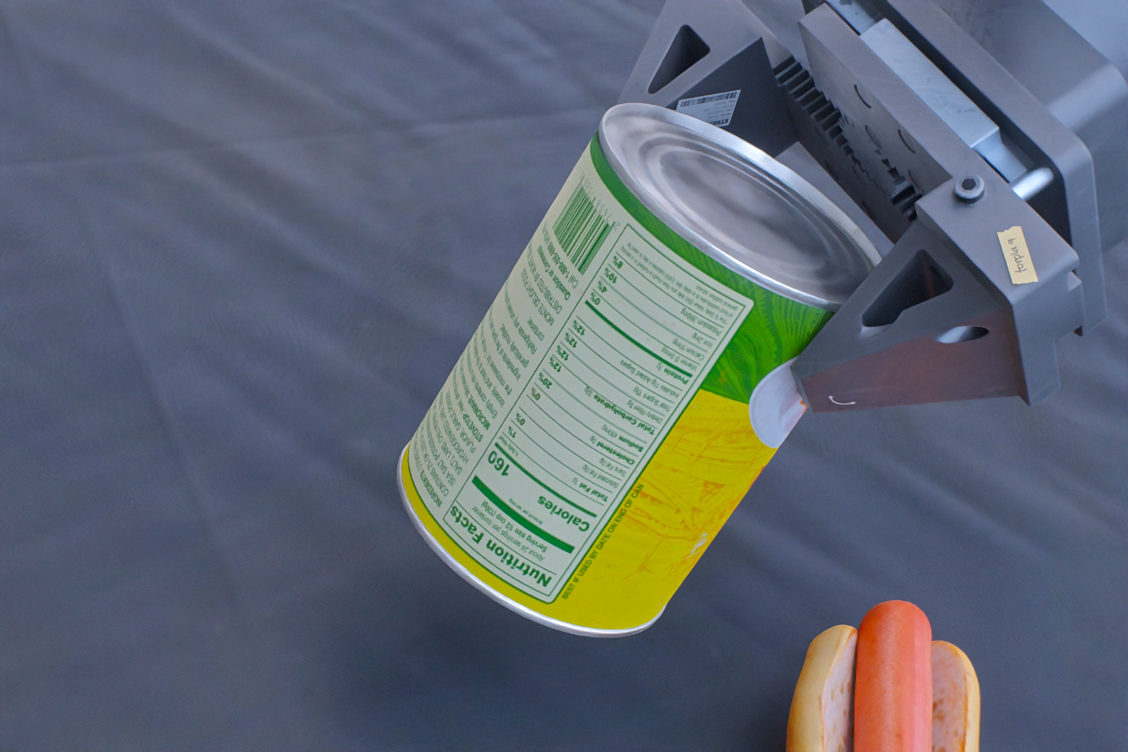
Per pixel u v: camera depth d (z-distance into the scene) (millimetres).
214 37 674
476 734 478
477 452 430
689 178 425
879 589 544
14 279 563
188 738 460
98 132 622
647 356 404
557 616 438
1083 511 586
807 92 459
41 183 597
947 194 382
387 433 549
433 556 518
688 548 440
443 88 680
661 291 398
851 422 594
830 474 575
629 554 431
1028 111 385
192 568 498
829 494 568
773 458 575
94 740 454
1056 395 625
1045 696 527
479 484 430
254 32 682
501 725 482
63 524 500
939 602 545
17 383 533
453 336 585
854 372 399
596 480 419
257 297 580
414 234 617
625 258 401
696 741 491
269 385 553
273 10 694
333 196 623
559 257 414
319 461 535
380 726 474
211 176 617
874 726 462
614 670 502
